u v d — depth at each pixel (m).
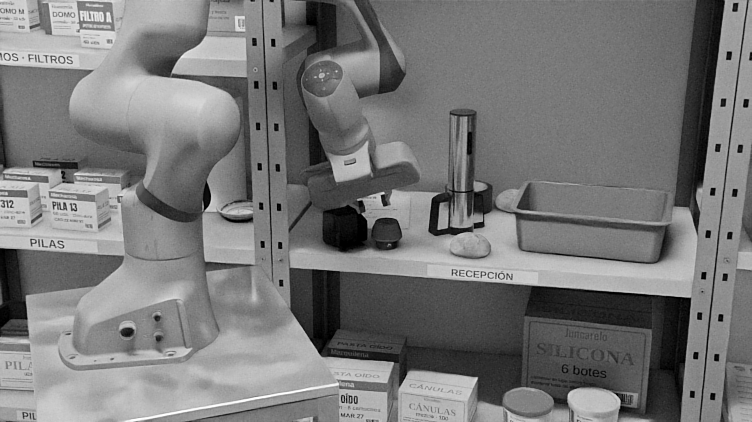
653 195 2.035
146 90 1.398
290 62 2.285
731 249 1.792
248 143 2.364
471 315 2.395
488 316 2.388
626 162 2.217
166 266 1.461
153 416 1.334
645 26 2.123
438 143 2.280
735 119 1.723
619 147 2.210
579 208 2.079
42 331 1.570
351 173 1.733
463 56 2.210
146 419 1.331
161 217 1.437
